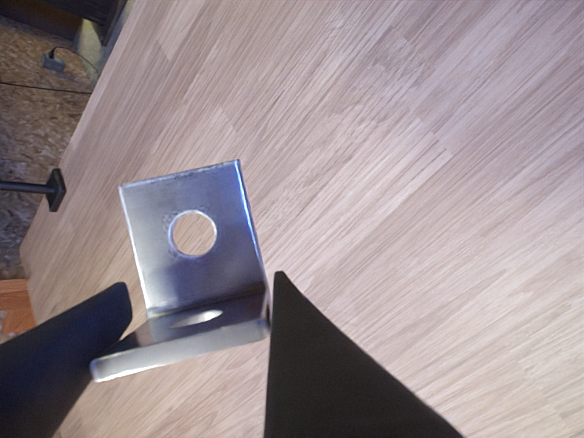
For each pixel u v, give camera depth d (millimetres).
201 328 95
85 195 697
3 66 1979
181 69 529
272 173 419
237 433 438
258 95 436
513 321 273
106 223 645
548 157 263
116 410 603
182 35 530
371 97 348
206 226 484
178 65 534
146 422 551
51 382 77
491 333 281
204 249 485
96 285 659
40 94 2007
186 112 519
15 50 2124
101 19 2190
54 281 768
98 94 679
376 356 336
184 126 520
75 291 708
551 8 265
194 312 120
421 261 315
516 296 272
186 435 494
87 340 92
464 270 294
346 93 365
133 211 129
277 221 412
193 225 501
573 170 255
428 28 318
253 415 424
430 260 310
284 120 411
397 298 326
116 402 604
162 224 130
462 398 292
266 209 423
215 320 101
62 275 746
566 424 252
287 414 56
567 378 253
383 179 338
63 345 84
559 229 258
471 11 298
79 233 706
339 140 368
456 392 295
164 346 89
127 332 592
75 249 714
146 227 130
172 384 516
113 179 635
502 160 281
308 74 393
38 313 813
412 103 324
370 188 346
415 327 316
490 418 280
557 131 261
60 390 80
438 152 310
